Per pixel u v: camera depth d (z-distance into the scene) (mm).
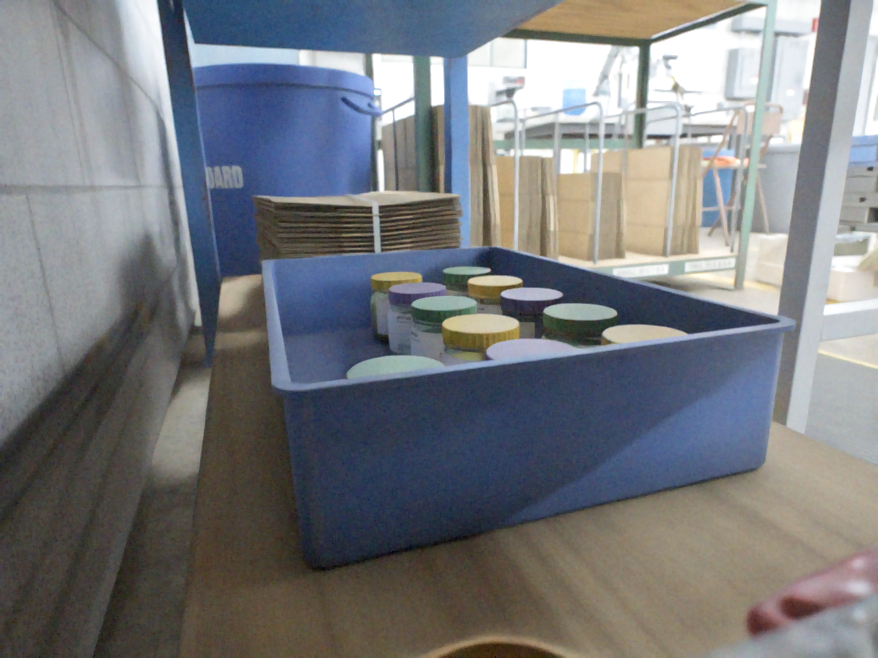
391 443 295
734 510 349
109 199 761
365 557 308
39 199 489
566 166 5462
